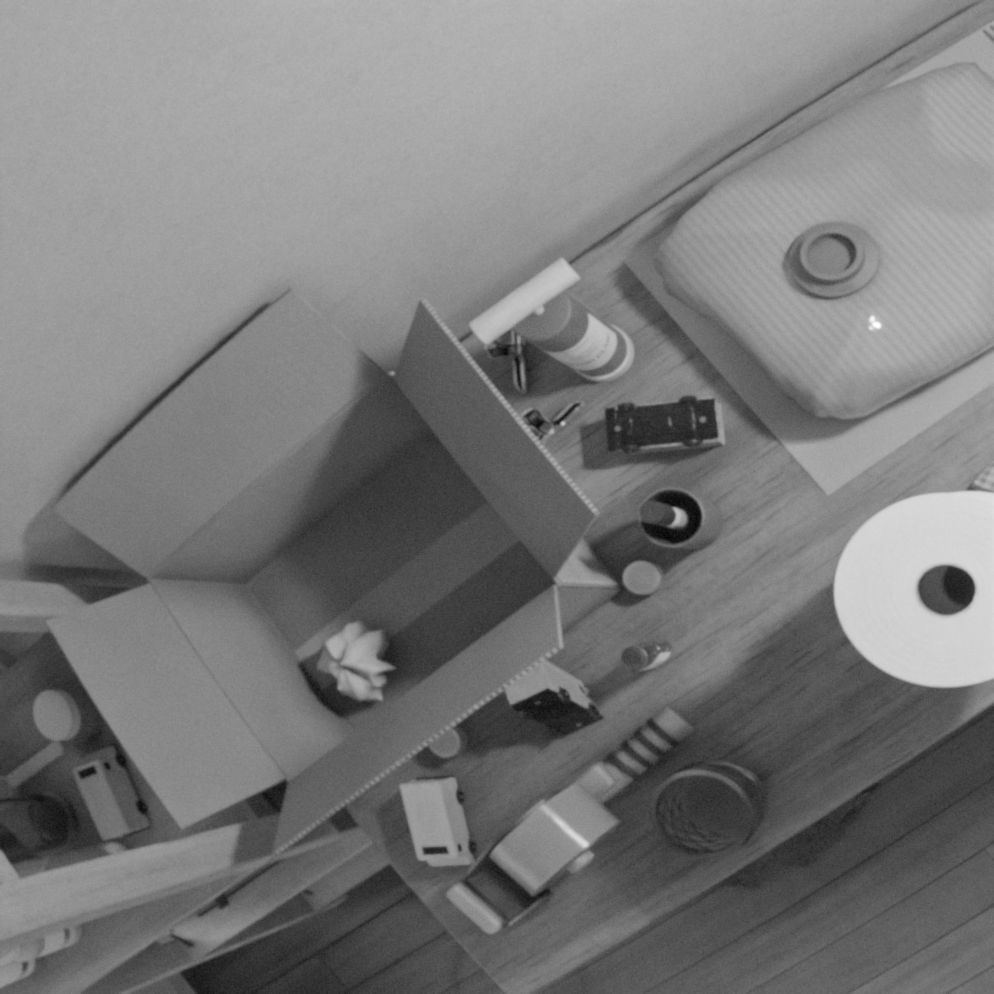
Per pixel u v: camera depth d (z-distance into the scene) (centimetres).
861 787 104.6
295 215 80.4
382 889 174.0
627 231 112.9
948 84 105.3
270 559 107.4
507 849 92.3
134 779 95.4
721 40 98.6
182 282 76.9
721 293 103.3
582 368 105.0
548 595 88.9
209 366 85.0
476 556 107.8
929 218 102.6
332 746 99.6
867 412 104.7
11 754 95.8
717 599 107.4
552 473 84.0
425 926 173.0
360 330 101.9
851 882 173.8
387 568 107.7
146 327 77.9
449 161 88.5
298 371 89.1
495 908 97.4
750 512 108.6
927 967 171.5
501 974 102.0
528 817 92.7
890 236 102.5
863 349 100.9
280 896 128.0
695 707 106.0
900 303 101.6
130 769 95.6
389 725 85.4
